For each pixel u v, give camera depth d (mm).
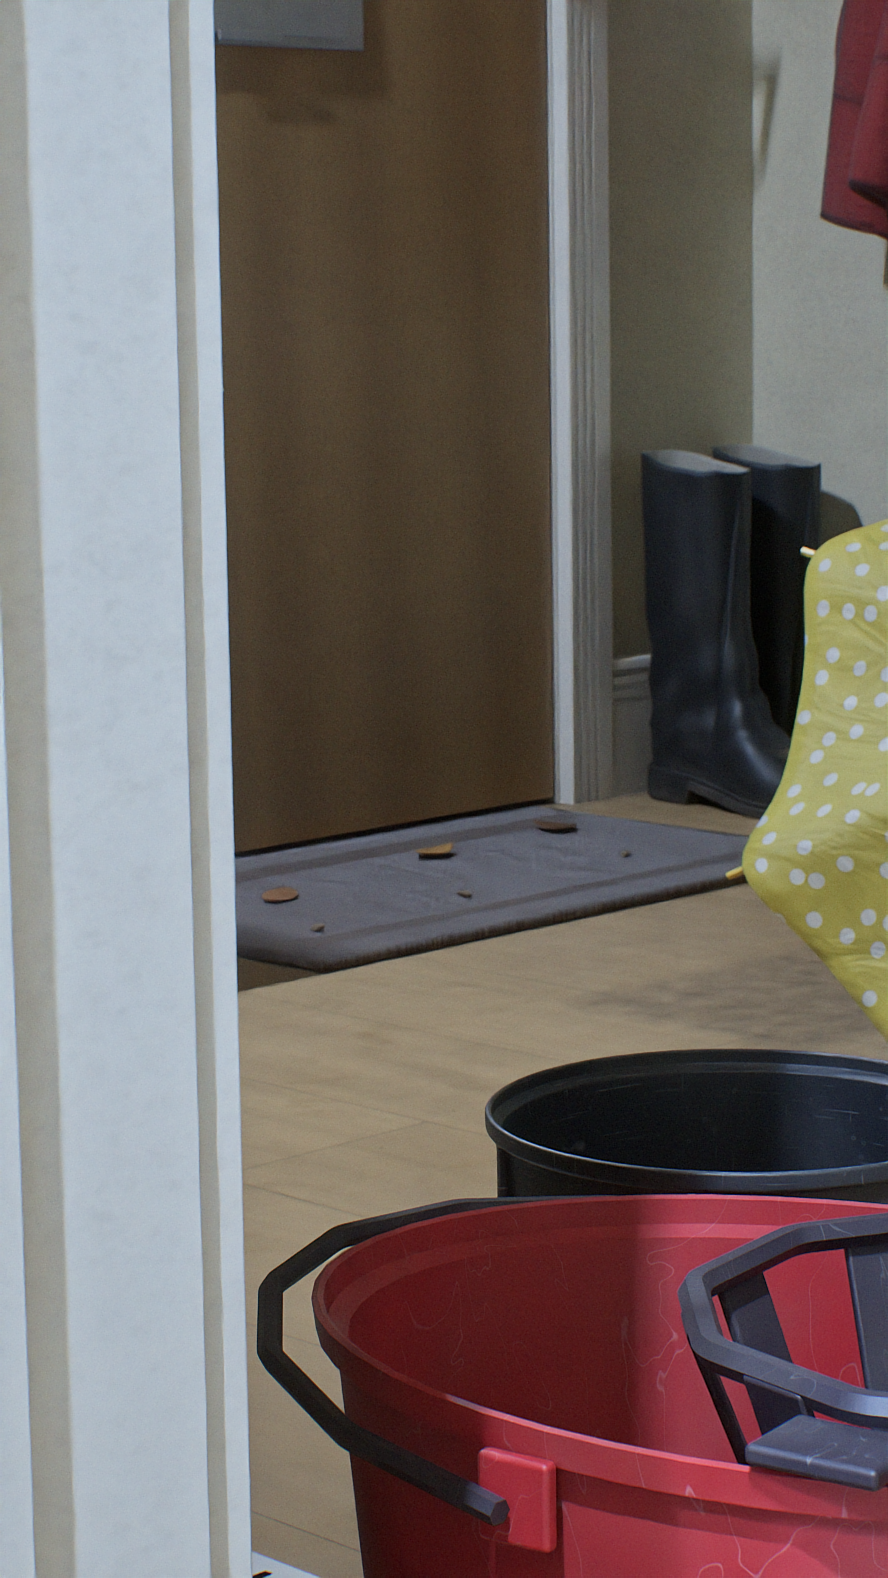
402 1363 1123
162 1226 725
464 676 3549
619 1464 927
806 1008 2655
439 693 3526
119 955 709
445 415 3492
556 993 2723
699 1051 1439
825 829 2341
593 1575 947
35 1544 709
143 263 696
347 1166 2213
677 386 3740
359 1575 1525
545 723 3643
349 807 3451
